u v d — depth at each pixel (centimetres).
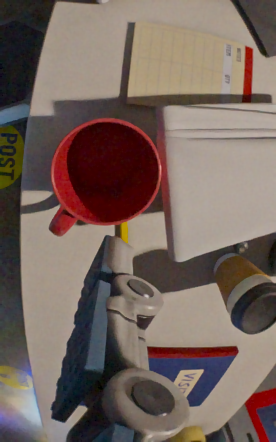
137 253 32.8
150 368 38.9
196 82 25.5
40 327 36.0
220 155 20.3
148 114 27.2
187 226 22.4
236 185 22.1
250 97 26.3
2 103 84.4
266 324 25.6
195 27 23.7
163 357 38.0
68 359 5.5
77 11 22.0
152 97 25.8
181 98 26.1
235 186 22.1
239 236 23.7
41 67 24.2
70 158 27.8
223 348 40.3
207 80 25.4
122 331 5.6
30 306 34.5
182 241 22.8
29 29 74.6
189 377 41.0
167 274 34.3
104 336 5.1
